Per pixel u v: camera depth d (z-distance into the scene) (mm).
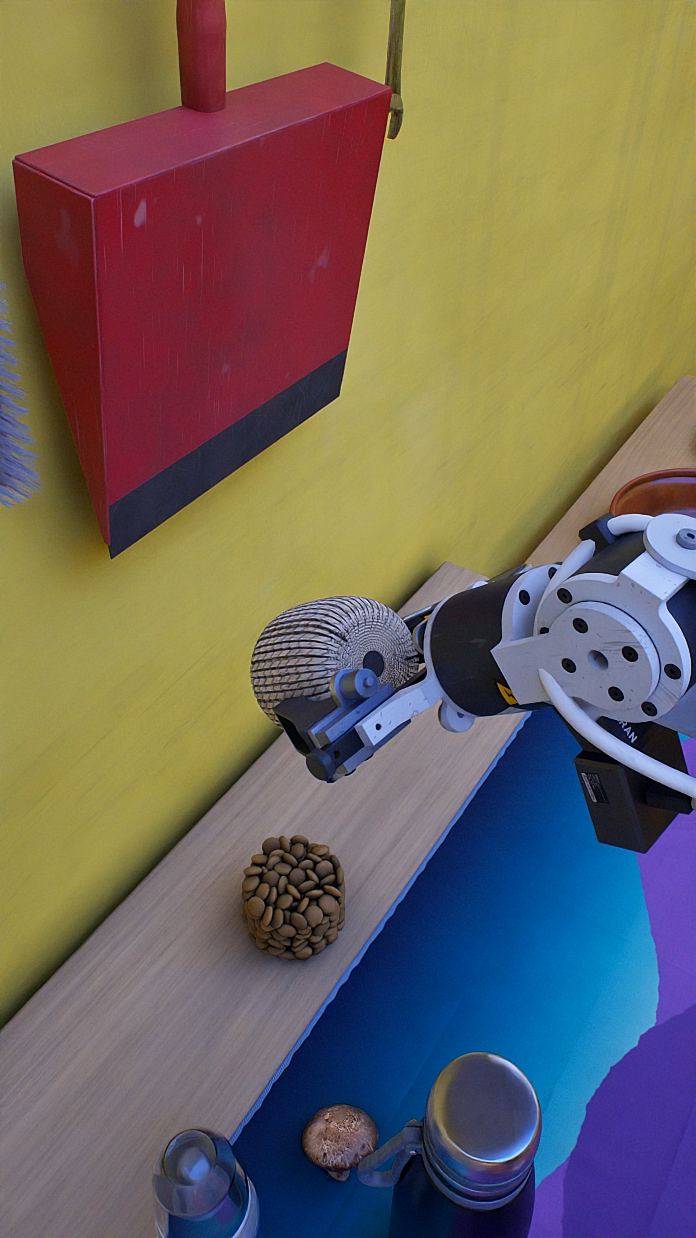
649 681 301
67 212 403
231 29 522
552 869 772
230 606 751
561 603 319
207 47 451
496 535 1268
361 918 738
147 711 706
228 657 779
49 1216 581
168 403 514
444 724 397
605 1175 599
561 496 1474
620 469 1463
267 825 805
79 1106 630
